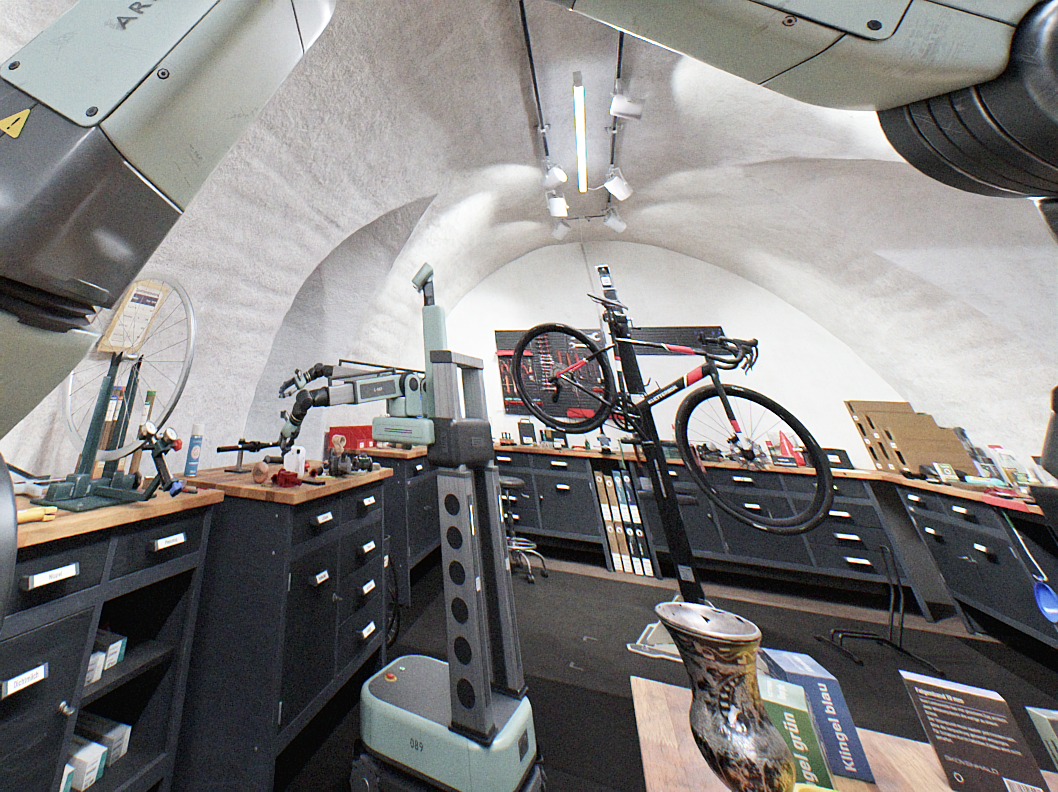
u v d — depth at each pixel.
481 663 1.555
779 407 2.691
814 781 0.431
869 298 3.881
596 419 3.105
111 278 0.171
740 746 0.337
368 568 2.249
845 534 3.647
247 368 3.020
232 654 1.627
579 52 2.940
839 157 2.960
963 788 0.464
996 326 3.008
